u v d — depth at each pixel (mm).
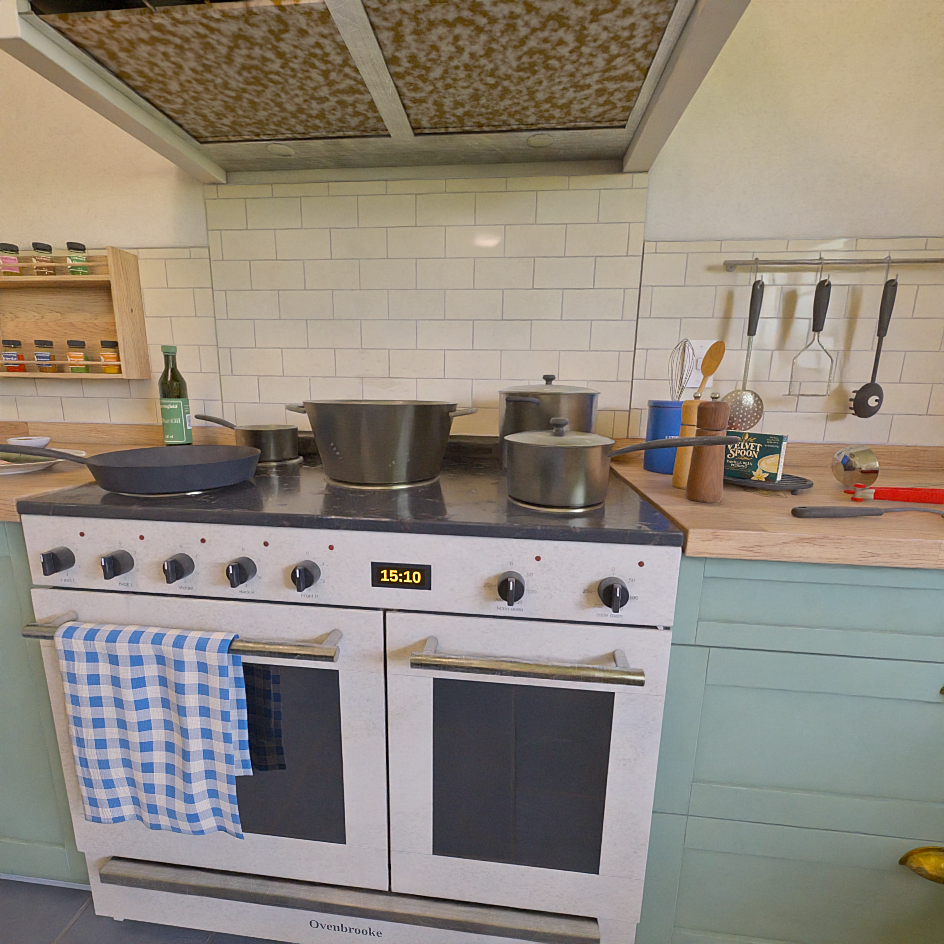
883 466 1120
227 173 1166
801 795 697
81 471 914
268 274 1195
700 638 666
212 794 680
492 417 1206
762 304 1088
